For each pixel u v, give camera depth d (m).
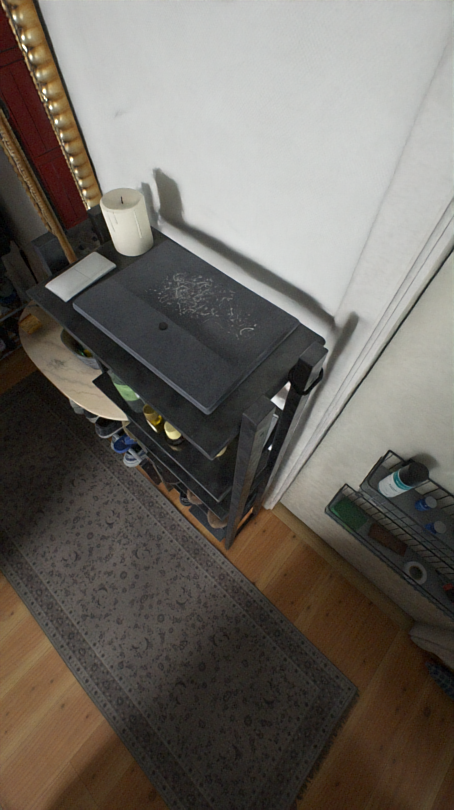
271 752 1.337
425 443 0.651
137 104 0.485
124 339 0.458
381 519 1.035
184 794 1.281
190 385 0.424
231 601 1.580
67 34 0.487
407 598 1.392
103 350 0.470
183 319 0.478
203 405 0.410
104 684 1.435
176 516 1.758
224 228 0.537
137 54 0.428
